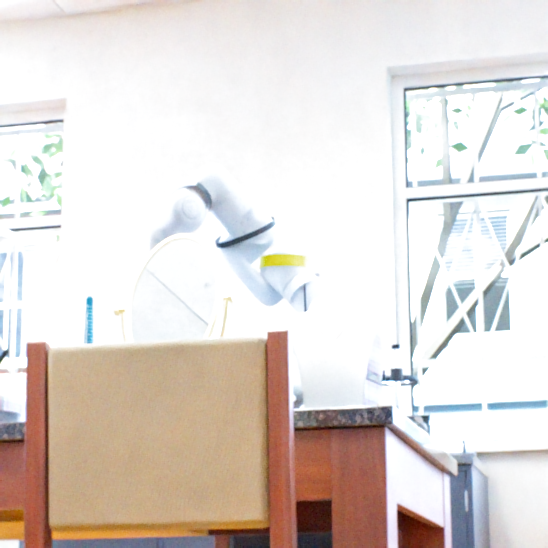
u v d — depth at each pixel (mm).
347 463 2441
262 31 5279
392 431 2503
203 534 3208
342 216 5072
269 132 5196
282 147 5173
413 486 2698
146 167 5279
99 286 5231
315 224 5089
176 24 5364
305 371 2574
